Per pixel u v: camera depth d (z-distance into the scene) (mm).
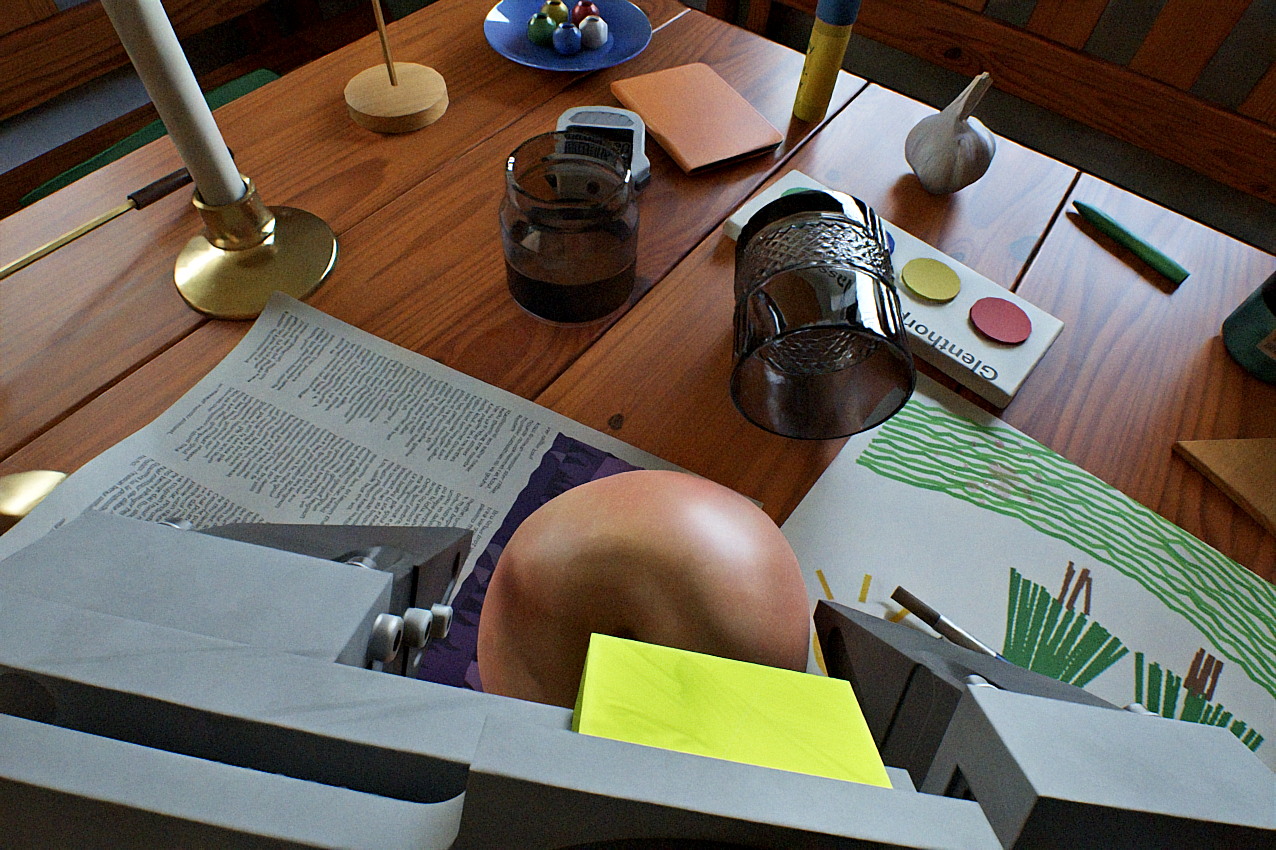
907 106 528
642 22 549
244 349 360
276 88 500
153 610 77
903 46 1008
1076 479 341
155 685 66
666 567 139
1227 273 438
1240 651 293
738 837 54
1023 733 89
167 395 342
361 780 67
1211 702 280
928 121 448
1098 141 1023
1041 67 916
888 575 307
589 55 531
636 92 500
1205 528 328
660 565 139
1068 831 80
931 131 442
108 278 385
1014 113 1071
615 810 54
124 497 300
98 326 365
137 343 360
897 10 981
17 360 349
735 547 145
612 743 59
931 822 57
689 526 145
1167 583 310
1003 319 384
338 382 351
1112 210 468
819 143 493
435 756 66
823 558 310
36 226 406
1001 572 310
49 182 820
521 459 331
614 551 143
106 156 846
